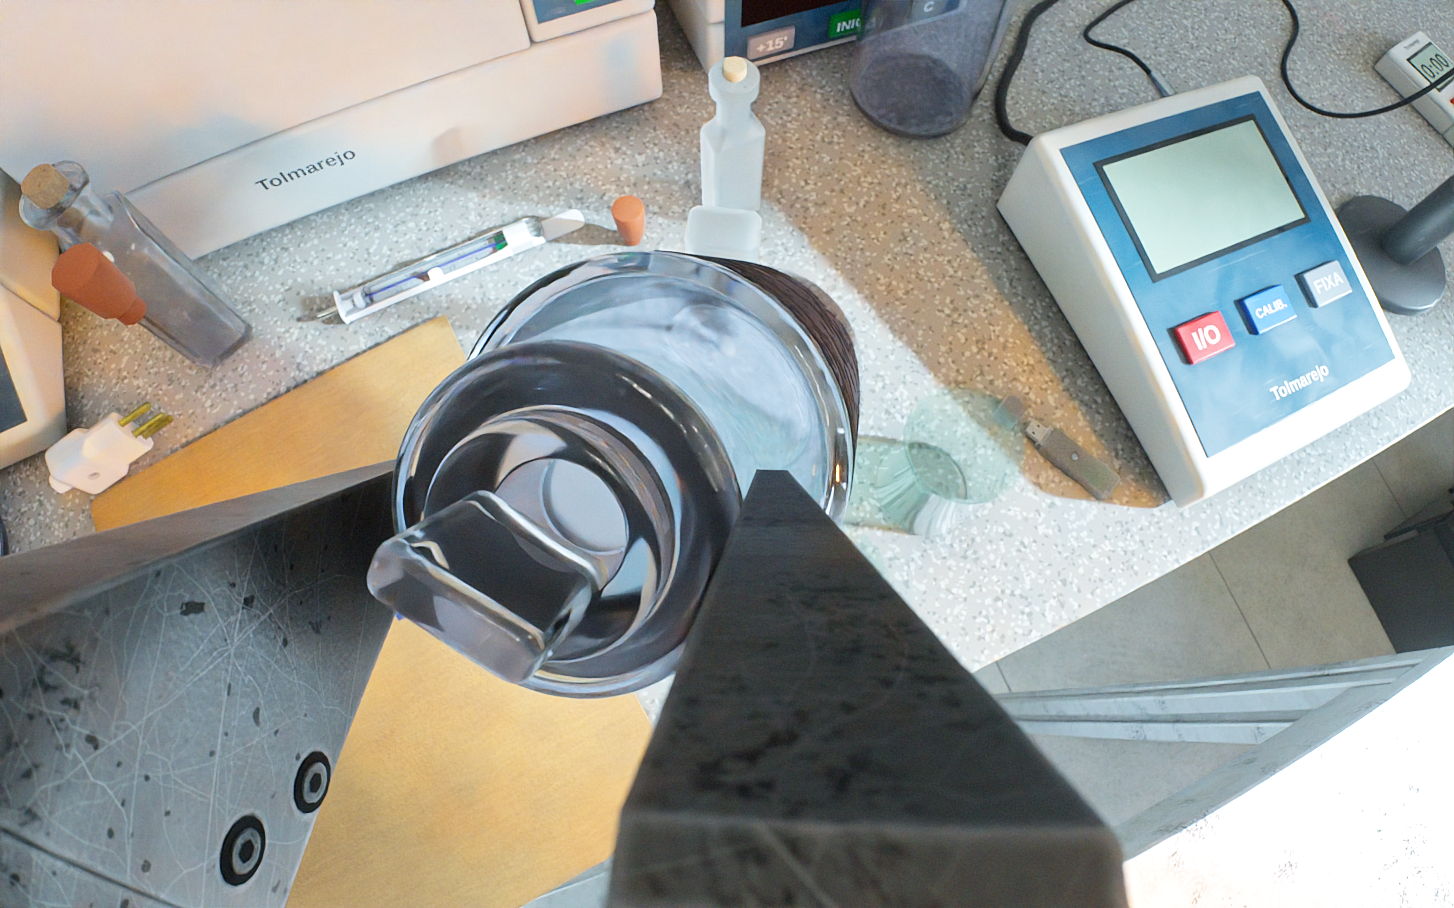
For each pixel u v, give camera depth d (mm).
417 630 352
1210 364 370
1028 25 500
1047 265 415
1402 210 461
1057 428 404
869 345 417
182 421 388
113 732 66
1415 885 309
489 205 441
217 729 80
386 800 325
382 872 314
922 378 411
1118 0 525
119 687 67
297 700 95
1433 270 443
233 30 304
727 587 71
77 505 369
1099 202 380
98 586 65
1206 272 379
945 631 366
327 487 107
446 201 441
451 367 400
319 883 311
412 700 341
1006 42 502
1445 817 320
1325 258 391
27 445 361
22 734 55
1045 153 384
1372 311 389
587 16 383
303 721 96
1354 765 330
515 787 330
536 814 327
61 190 281
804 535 88
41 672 58
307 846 316
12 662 55
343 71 350
